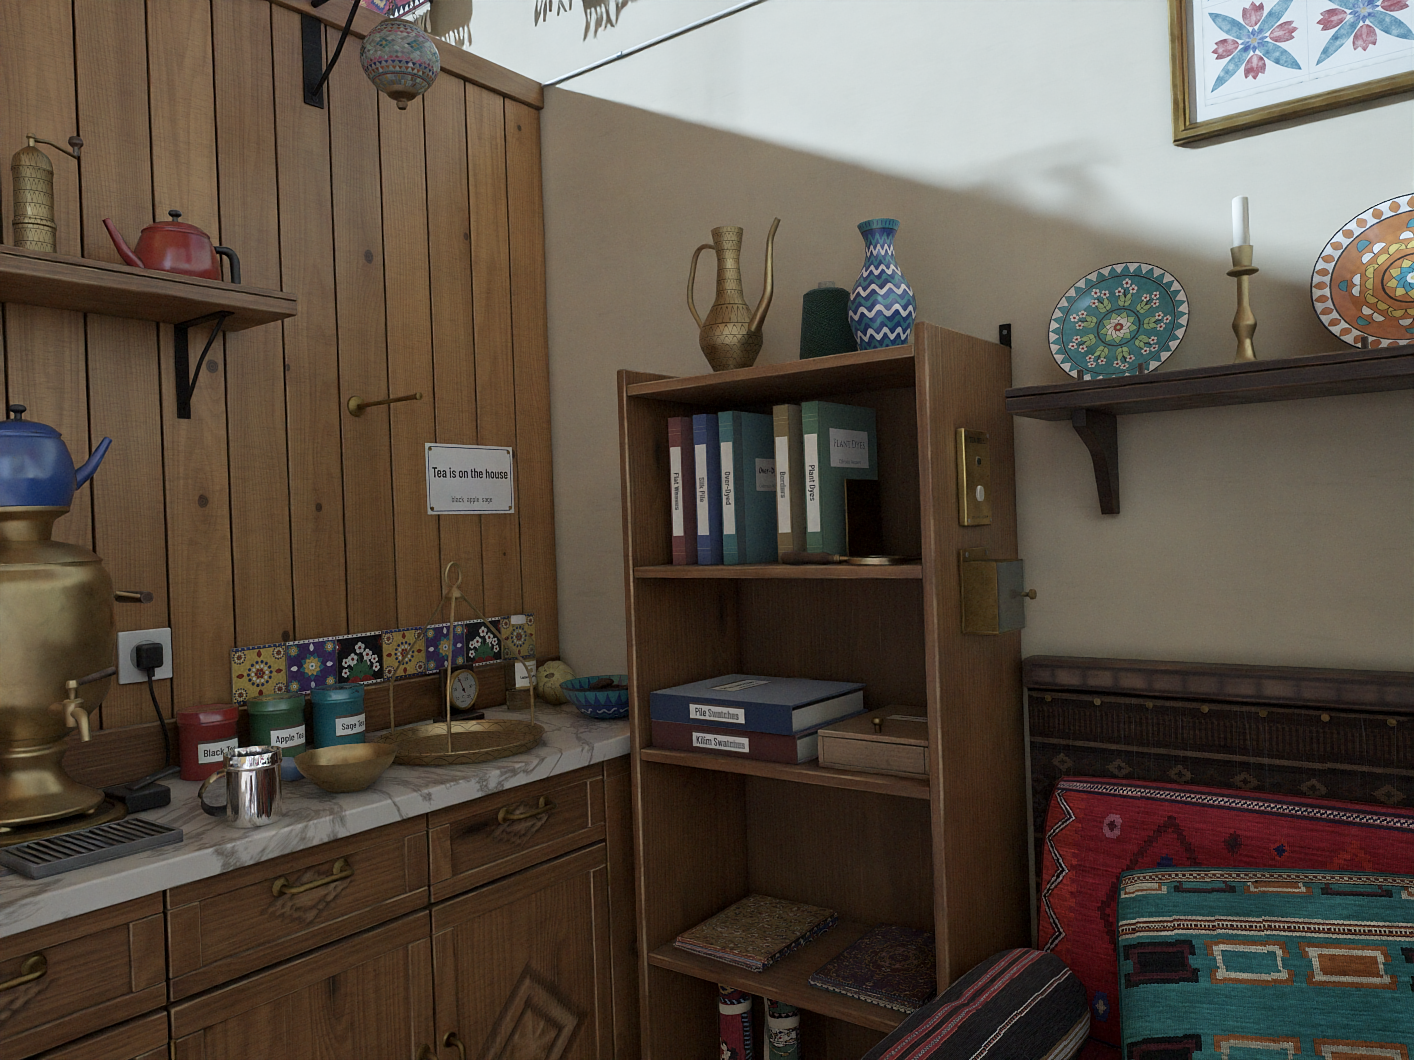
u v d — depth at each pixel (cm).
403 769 170.4
